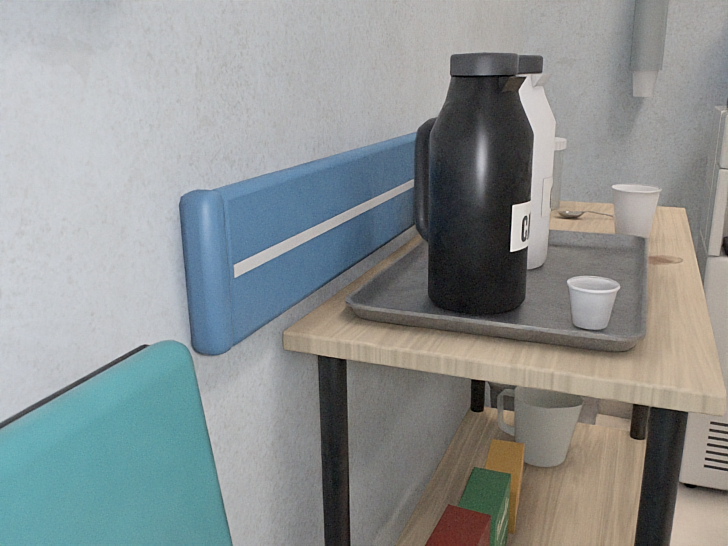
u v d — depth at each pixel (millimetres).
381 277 836
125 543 395
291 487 804
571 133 1947
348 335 704
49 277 440
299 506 830
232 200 568
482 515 911
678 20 1772
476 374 646
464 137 695
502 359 641
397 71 1003
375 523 1109
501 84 691
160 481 424
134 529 402
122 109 486
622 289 831
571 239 1037
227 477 668
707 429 1671
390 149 908
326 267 755
